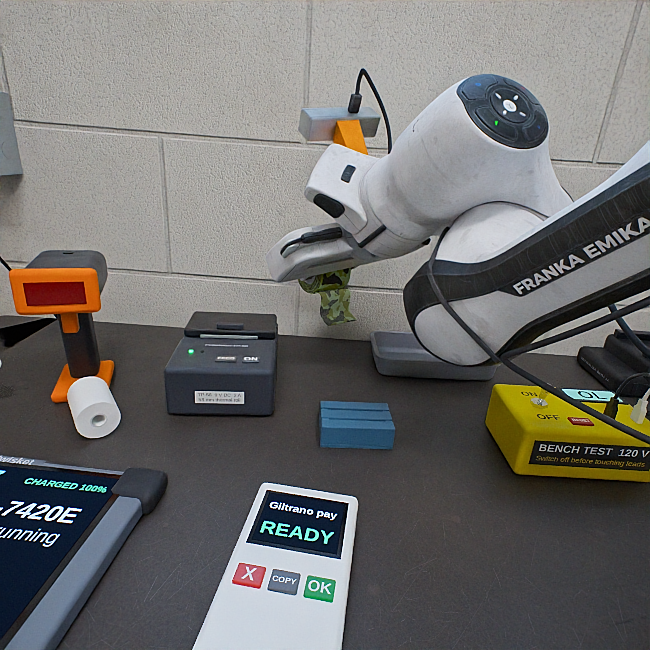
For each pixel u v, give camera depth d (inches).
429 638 10.85
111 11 22.90
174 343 25.17
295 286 27.88
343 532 12.27
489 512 14.77
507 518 14.59
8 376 20.76
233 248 27.12
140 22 23.03
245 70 23.65
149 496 13.55
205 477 15.40
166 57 23.55
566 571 12.89
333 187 16.68
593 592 12.34
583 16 22.40
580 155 24.68
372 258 19.58
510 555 13.25
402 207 15.22
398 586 12.05
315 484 15.42
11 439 16.65
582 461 16.16
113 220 26.72
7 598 10.40
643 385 22.38
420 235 16.31
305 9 22.60
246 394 18.35
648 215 8.73
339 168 17.03
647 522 14.90
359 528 13.77
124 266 27.74
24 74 24.07
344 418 17.64
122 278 28.02
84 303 16.74
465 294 12.09
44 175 25.91
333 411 18.02
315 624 9.93
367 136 20.02
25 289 15.96
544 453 16.02
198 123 24.64
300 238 17.35
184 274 27.81
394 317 28.43
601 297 10.28
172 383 17.91
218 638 9.53
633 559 13.47
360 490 15.30
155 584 11.67
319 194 16.72
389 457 17.04
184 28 23.06
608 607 11.97
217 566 12.25
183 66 23.67
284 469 16.02
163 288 28.18
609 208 9.08
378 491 15.31
